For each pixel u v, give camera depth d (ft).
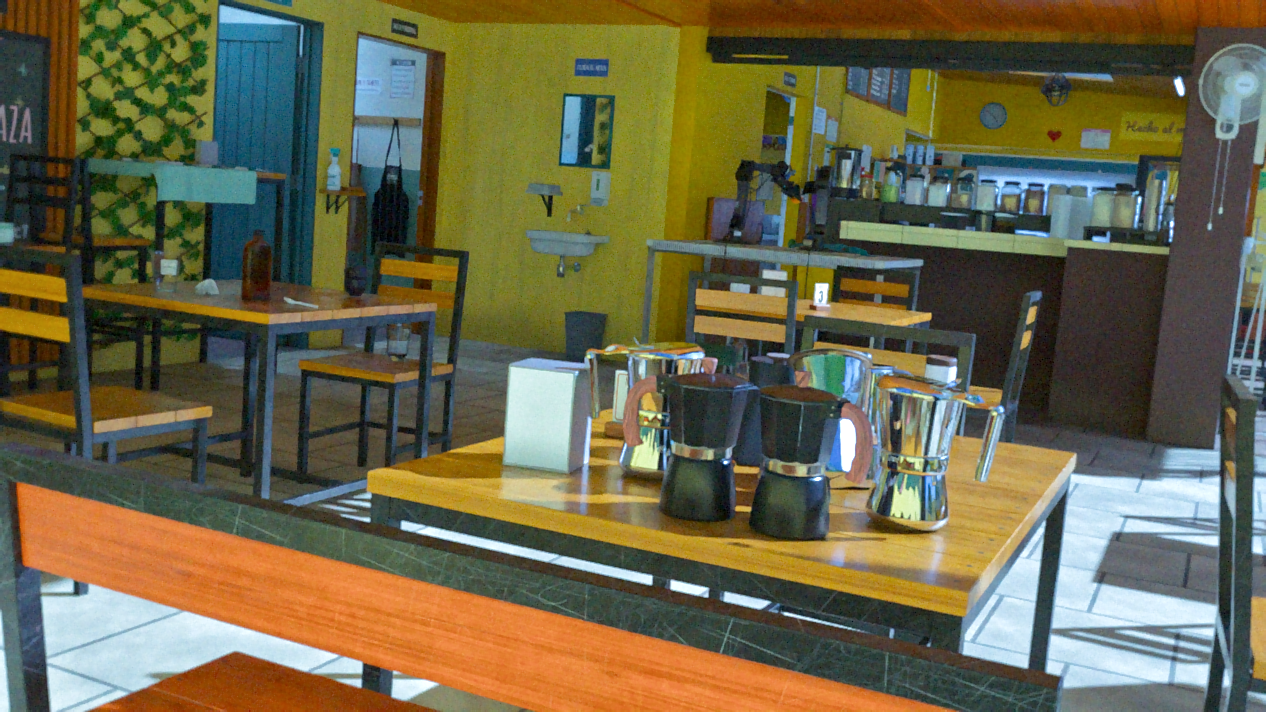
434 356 26.444
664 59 27.078
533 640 3.466
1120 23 22.135
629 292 27.855
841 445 5.462
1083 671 10.439
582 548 5.040
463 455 5.948
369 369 14.219
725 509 5.086
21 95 19.023
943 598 4.402
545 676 3.470
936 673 2.938
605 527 4.970
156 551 4.078
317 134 25.493
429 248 15.332
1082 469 19.456
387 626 3.694
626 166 27.660
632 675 3.342
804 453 4.857
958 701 2.920
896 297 26.663
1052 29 23.403
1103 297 23.516
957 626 4.401
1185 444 22.414
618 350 5.740
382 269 15.621
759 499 4.956
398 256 30.146
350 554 3.672
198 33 22.318
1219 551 7.731
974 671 2.903
